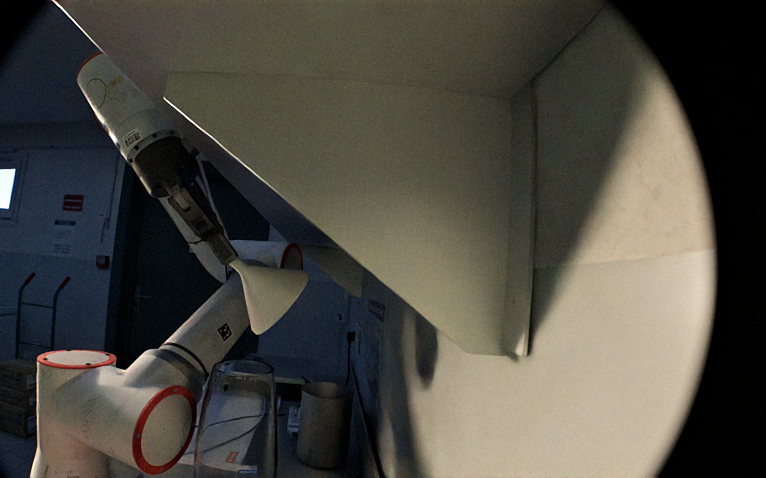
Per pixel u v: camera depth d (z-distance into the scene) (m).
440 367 0.332
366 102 0.217
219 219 0.752
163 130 0.409
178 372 0.466
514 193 0.208
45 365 0.438
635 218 0.118
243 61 0.205
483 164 0.214
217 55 0.200
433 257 0.211
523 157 0.199
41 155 2.614
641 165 0.115
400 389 0.493
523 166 0.198
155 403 0.405
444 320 0.209
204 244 0.740
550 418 0.158
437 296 0.210
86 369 0.456
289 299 0.423
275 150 0.215
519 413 0.186
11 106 2.276
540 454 0.161
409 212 0.213
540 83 0.189
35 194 2.596
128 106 0.391
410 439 0.410
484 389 0.234
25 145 2.621
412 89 0.217
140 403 0.397
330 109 0.217
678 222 0.097
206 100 0.218
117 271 2.544
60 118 2.552
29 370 2.101
